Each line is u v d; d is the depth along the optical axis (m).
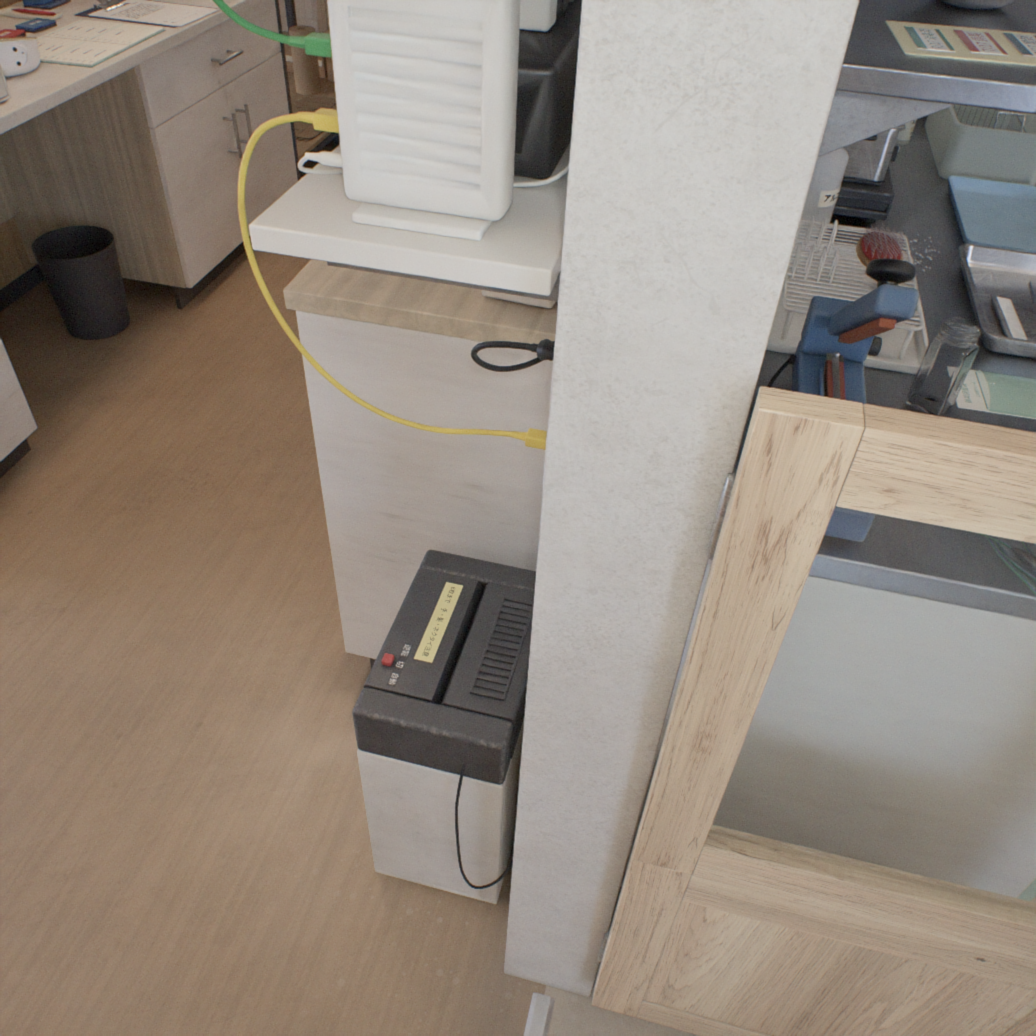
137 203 2.553
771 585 0.639
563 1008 1.320
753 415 0.569
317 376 1.261
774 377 1.044
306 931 1.388
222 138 2.714
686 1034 1.300
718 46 0.449
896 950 0.943
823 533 0.596
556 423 0.632
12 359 2.532
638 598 0.731
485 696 1.162
